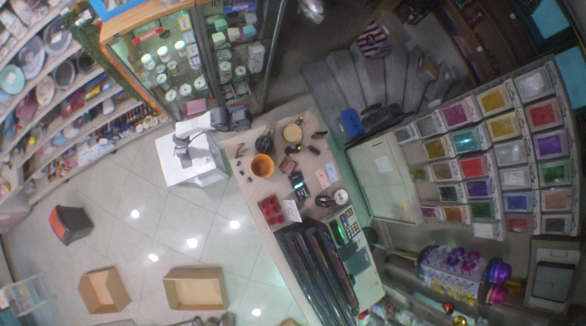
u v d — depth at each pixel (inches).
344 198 52.09
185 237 71.70
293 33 97.18
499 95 22.83
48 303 36.06
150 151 72.17
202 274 64.70
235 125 29.46
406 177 61.10
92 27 17.69
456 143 37.30
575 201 9.92
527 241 24.99
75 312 44.16
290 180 47.44
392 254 92.64
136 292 60.70
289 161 49.02
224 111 27.06
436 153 44.17
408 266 75.88
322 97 88.78
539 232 18.67
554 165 14.55
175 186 46.00
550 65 10.32
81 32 16.52
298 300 45.77
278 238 43.98
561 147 12.53
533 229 19.99
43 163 37.78
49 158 39.28
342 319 40.71
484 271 28.32
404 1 54.42
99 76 37.92
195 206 74.64
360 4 117.62
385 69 82.05
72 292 46.88
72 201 56.64
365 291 50.66
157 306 62.42
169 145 43.00
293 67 93.79
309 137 52.39
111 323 50.08
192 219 73.57
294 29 97.82
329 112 88.55
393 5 58.49
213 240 74.55
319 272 40.09
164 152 42.47
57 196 53.28
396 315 53.98
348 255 46.93
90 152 55.66
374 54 76.79
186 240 71.62
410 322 46.64
